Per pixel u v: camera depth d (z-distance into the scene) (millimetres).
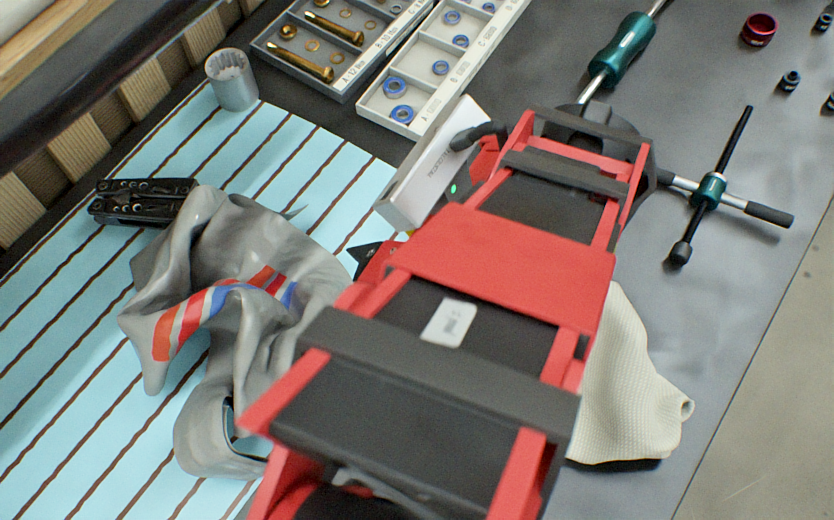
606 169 422
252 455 579
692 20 843
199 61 853
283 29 853
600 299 246
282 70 837
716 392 642
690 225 704
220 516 613
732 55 817
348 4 877
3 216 725
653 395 587
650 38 805
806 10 842
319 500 201
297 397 166
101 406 661
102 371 676
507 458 163
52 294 717
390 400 173
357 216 742
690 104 788
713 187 709
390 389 177
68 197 771
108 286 717
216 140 795
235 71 802
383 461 153
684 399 611
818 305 1664
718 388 644
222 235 664
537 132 781
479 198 319
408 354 185
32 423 657
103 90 359
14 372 681
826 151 752
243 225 669
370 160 773
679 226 720
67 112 350
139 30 355
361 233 732
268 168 774
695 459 617
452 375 181
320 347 183
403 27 838
